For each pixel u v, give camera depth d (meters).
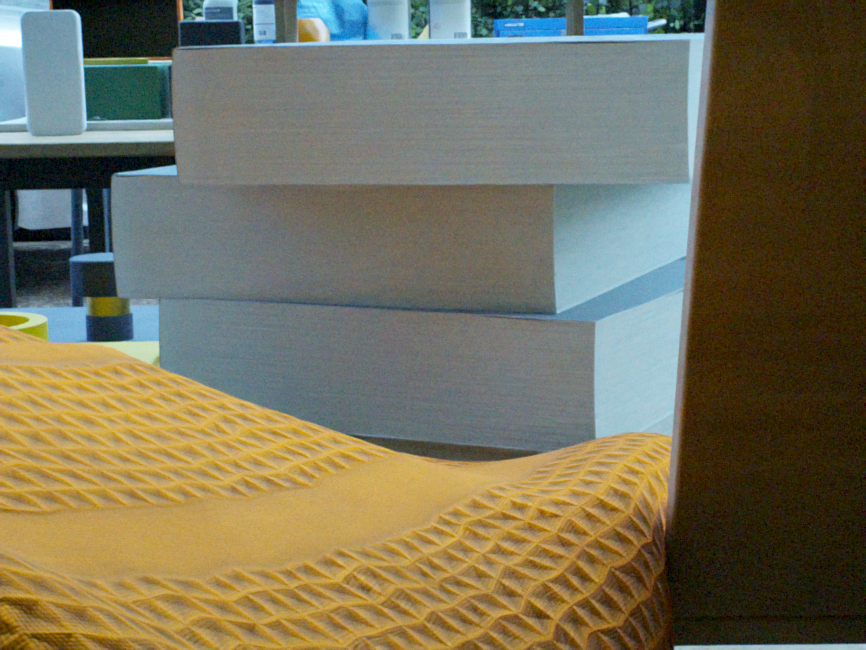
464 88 0.384
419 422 0.409
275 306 0.421
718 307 0.279
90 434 0.265
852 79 0.253
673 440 0.305
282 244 0.421
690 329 0.282
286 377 0.423
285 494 0.275
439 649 0.244
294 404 0.423
